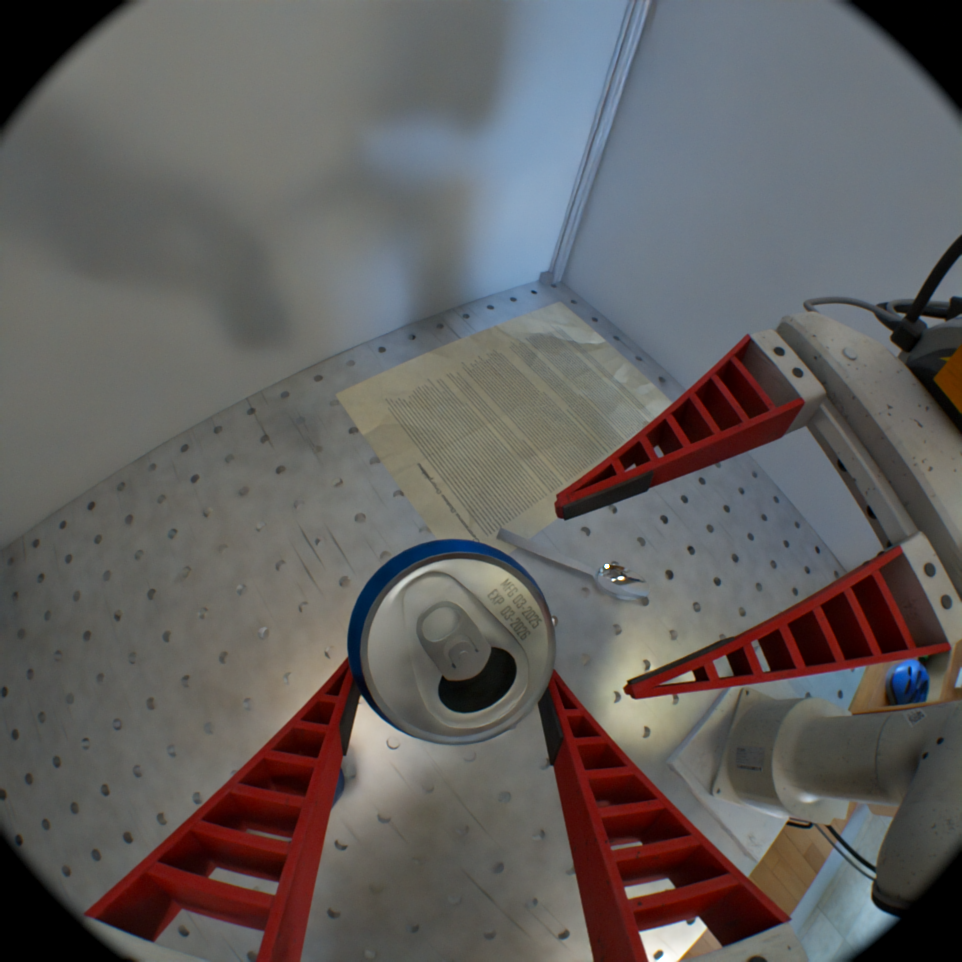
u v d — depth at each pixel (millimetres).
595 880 62
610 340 640
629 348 638
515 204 511
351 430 489
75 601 320
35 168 147
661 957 235
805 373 117
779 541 499
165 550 372
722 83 305
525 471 490
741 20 240
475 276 590
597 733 100
